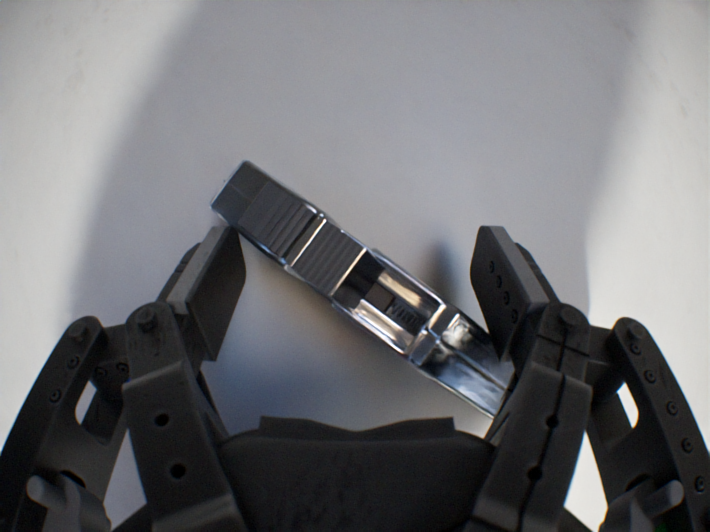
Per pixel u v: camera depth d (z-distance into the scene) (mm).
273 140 127
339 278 90
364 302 102
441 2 130
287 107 127
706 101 136
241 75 127
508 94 130
